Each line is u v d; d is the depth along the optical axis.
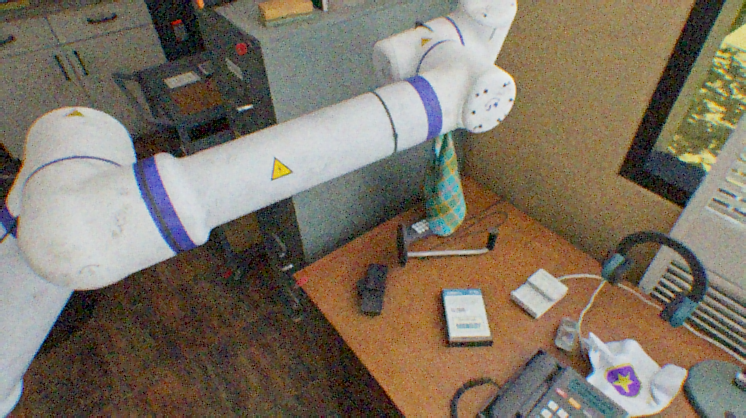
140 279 2.136
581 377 0.914
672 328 1.057
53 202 0.507
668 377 0.916
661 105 1.028
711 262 1.019
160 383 1.759
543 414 0.880
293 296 1.732
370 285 1.122
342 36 1.014
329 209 1.302
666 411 0.920
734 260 0.977
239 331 1.918
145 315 1.989
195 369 1.797
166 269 2.177
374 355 1.021
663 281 1.141
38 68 2.426
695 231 1.016
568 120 1.221
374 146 0.629
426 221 1.298
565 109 1.214
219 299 2.041
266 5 0.949
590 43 1.081
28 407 1.707
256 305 2.012
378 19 1.050
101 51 2.560
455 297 1.099
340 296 1.141
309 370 1.782
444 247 1.255
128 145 0.676
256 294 2.056
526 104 1.311
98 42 2.528
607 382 0.953
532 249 1.242
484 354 1.017
